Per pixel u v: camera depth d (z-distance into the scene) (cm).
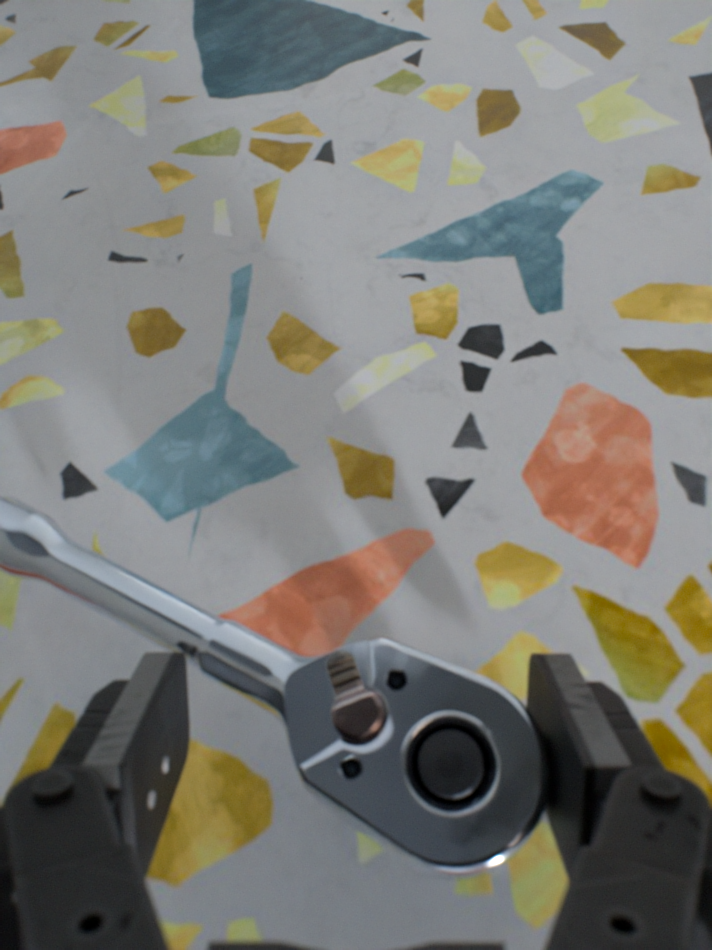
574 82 26.0
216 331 21.8
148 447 20.1
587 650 16.6
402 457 19.3
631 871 8.5
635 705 16.0
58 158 26.1
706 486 18.3
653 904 8.1
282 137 25.7
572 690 13.3
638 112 25.0
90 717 13.2
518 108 25.5
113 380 21.2
